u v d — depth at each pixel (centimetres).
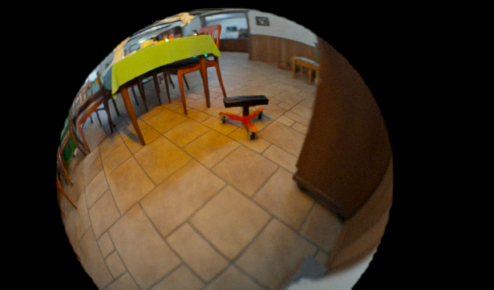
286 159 89.3
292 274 46.7
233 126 112.8
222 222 67.7
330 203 60.1
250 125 96.1
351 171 43.7
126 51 335.1
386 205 19.2
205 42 81.3
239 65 276.4
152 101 166.9
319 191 62.6
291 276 45.6
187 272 53.5
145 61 62.5
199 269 54.4
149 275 51.1
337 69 24.9
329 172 53.2
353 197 47.7
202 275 52.7
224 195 76.4
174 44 67.2
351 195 48.3
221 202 74.1
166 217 70.1
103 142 121.7
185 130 113.7
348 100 29.9
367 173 36.9
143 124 129.0
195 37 72.7
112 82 53.3
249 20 208.8
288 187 76.9
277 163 87.6
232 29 473.9
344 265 30.3
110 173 91.8
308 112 128.3
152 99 172.3
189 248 60.4
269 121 116.0
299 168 65.2
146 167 91.9
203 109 133.9
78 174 96.0
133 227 66.3
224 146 98.9
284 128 109.6
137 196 78.3
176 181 83.5
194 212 71.6
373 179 34.8
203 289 48.8
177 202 75.2
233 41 492.0
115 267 50.4
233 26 451.2
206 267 55.0
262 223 66.1
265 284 48.5
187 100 152.1
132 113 84.2
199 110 133.6
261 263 54.7
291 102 141.3
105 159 102.7
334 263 40.0
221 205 73.1
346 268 27.2
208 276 52.4
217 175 84.7
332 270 36.9
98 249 54.9
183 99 117.3
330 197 59.1
